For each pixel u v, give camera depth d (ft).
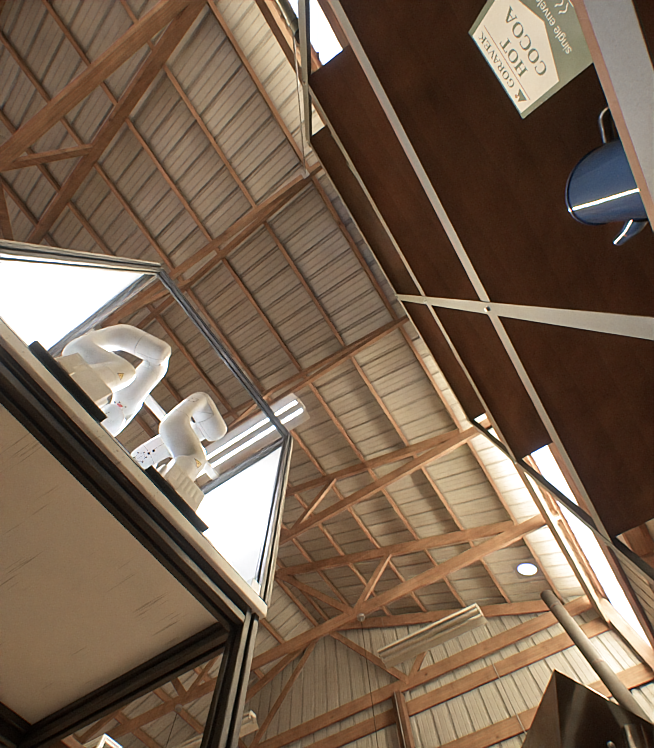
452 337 4.578
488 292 2.826
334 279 11.341
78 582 2.132
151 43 9.571
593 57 1.067
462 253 2.676
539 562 13.757
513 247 2.729
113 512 1.838
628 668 11.678
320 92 3.812
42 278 2.764
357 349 10.588
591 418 3.139
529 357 2.979
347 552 17.144
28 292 2.820
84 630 2.241
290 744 15.906
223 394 14.852
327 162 5.387
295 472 15.705
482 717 12.861
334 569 18.021
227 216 11.397
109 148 11.487
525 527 12.670
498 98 2.451
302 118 9.605
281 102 9.576
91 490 1.800
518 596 15.272
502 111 2.473
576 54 1.290
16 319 3.111
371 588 14.373
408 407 12.656
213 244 9.736
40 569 2.103
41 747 2.367
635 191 1.340
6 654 2.299
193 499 2.296
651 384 3.050
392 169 4.024
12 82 11.415
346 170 5.418
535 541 13.720
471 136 2.516
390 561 16.435
